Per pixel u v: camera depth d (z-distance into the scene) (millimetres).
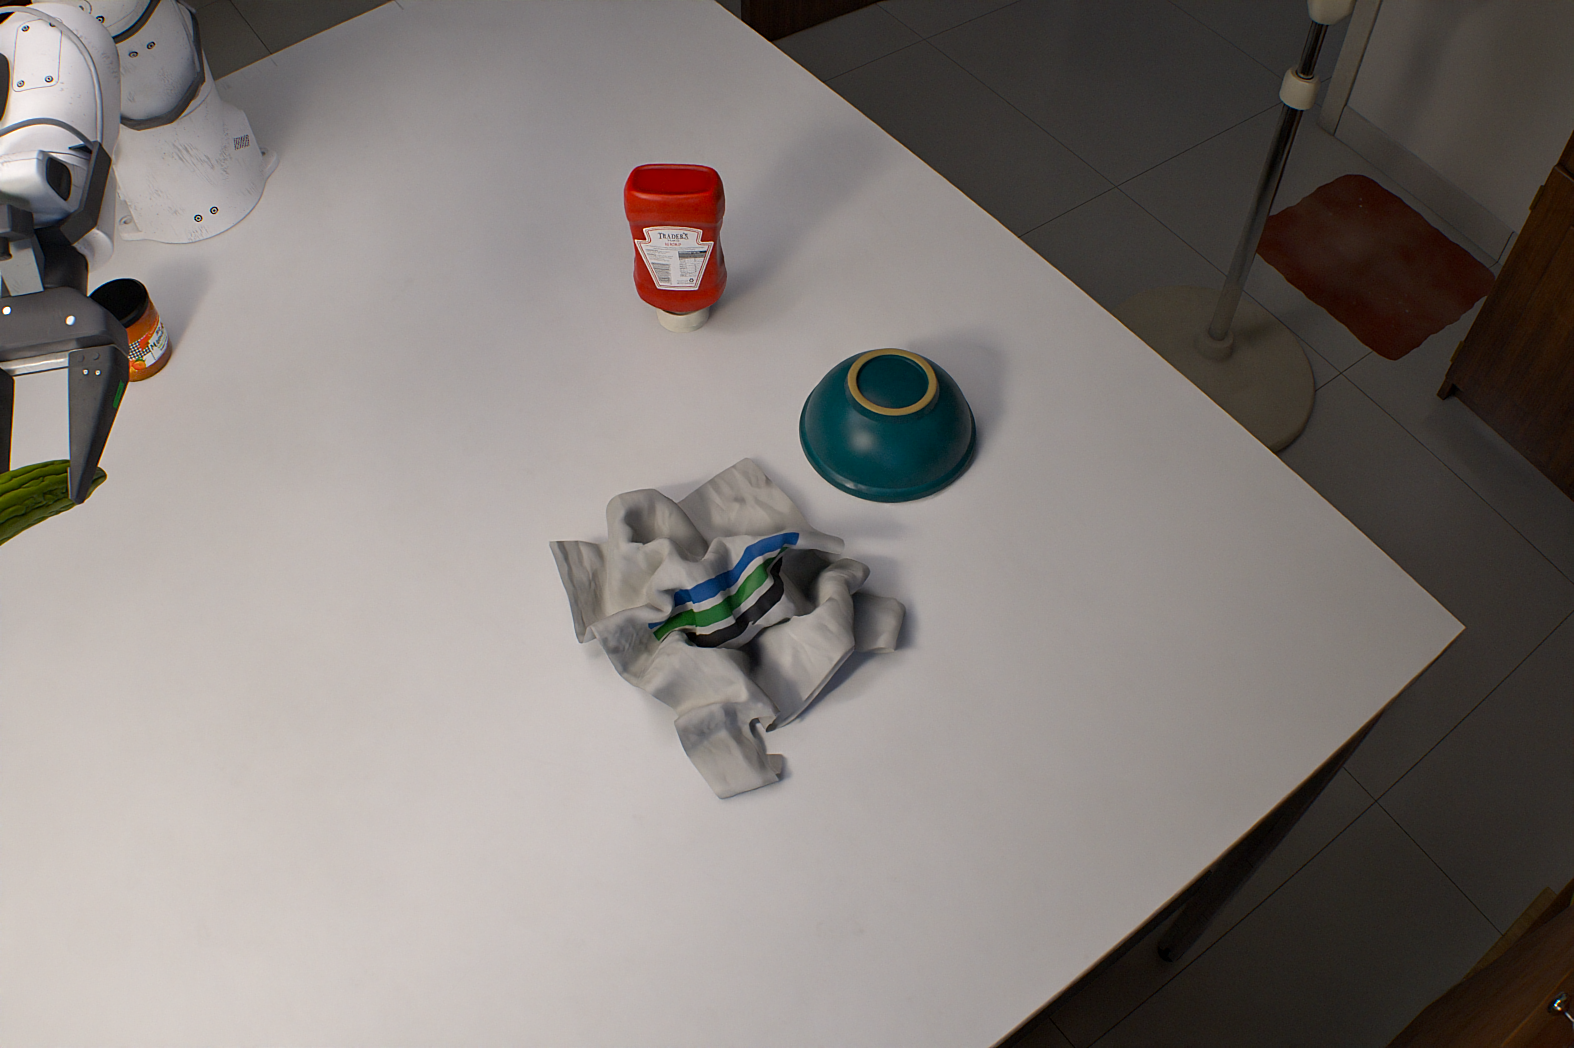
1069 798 990
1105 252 2567
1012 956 922
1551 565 2156
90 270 834
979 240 1322
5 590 1092
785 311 1267
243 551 1116
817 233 1327
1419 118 2577
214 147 1286
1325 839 1888
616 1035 892
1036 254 1312
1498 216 2529
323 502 1144
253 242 1330
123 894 940
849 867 962
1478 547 2178
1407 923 1810
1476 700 2013
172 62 1186
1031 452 1173
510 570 1105
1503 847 1870
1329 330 2458
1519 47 2284
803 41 2948
